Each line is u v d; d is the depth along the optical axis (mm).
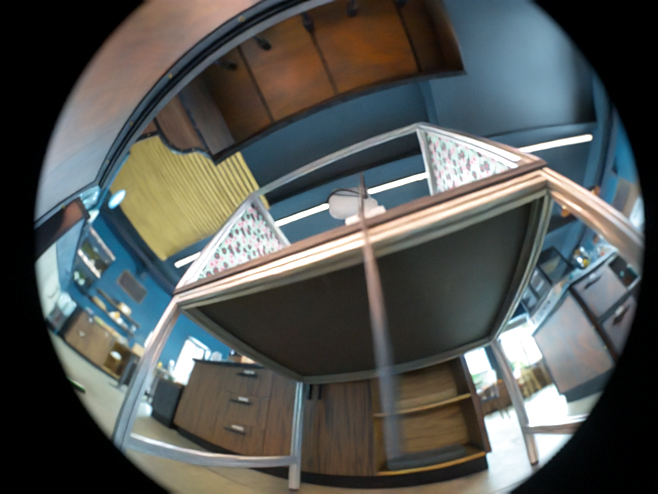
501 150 412
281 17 243
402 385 1286
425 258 450
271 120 1562
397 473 548
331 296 532
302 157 2524
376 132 2321
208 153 1420
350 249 377
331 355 809
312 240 439
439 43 1087
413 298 545
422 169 2599
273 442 834
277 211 2839
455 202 348
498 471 311
